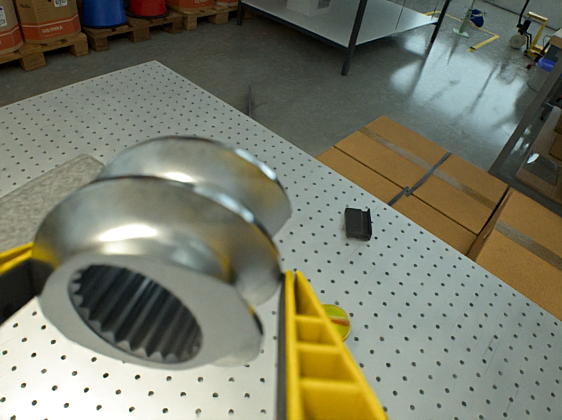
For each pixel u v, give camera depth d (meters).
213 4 3.213
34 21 2.188
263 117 2.249
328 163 1.261
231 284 0.091
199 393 0.395
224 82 2.504
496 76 3.496
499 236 0.826
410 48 3.628
